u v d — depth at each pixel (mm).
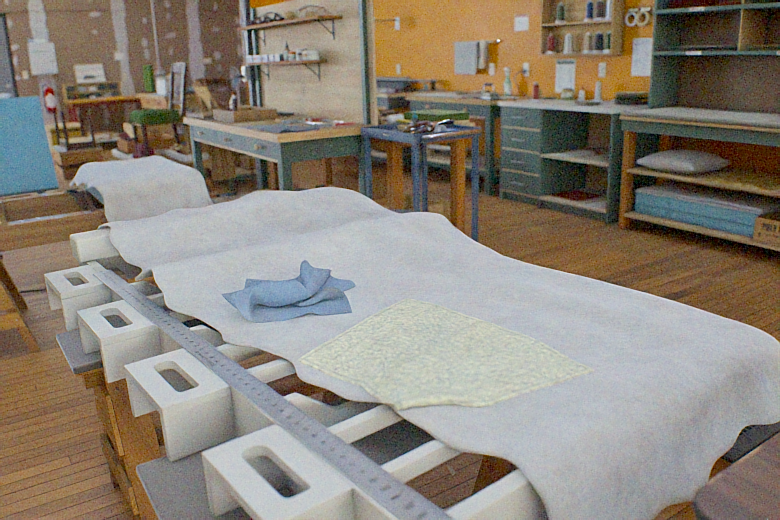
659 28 4492
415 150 3346
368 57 3824
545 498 888
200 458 1168
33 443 2229
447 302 1554
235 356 1375
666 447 1045
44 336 3137
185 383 1364
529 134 5347
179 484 1095
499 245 4410
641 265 3910
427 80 7113
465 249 1968
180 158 6329
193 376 1239
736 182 3976
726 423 1170
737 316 3115
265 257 1791
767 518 713
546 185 5404
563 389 1122
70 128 8238
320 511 877
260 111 4470
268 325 1450
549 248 4307
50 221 2855
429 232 2063
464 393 1103
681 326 1346
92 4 10100
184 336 1416
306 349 1317
